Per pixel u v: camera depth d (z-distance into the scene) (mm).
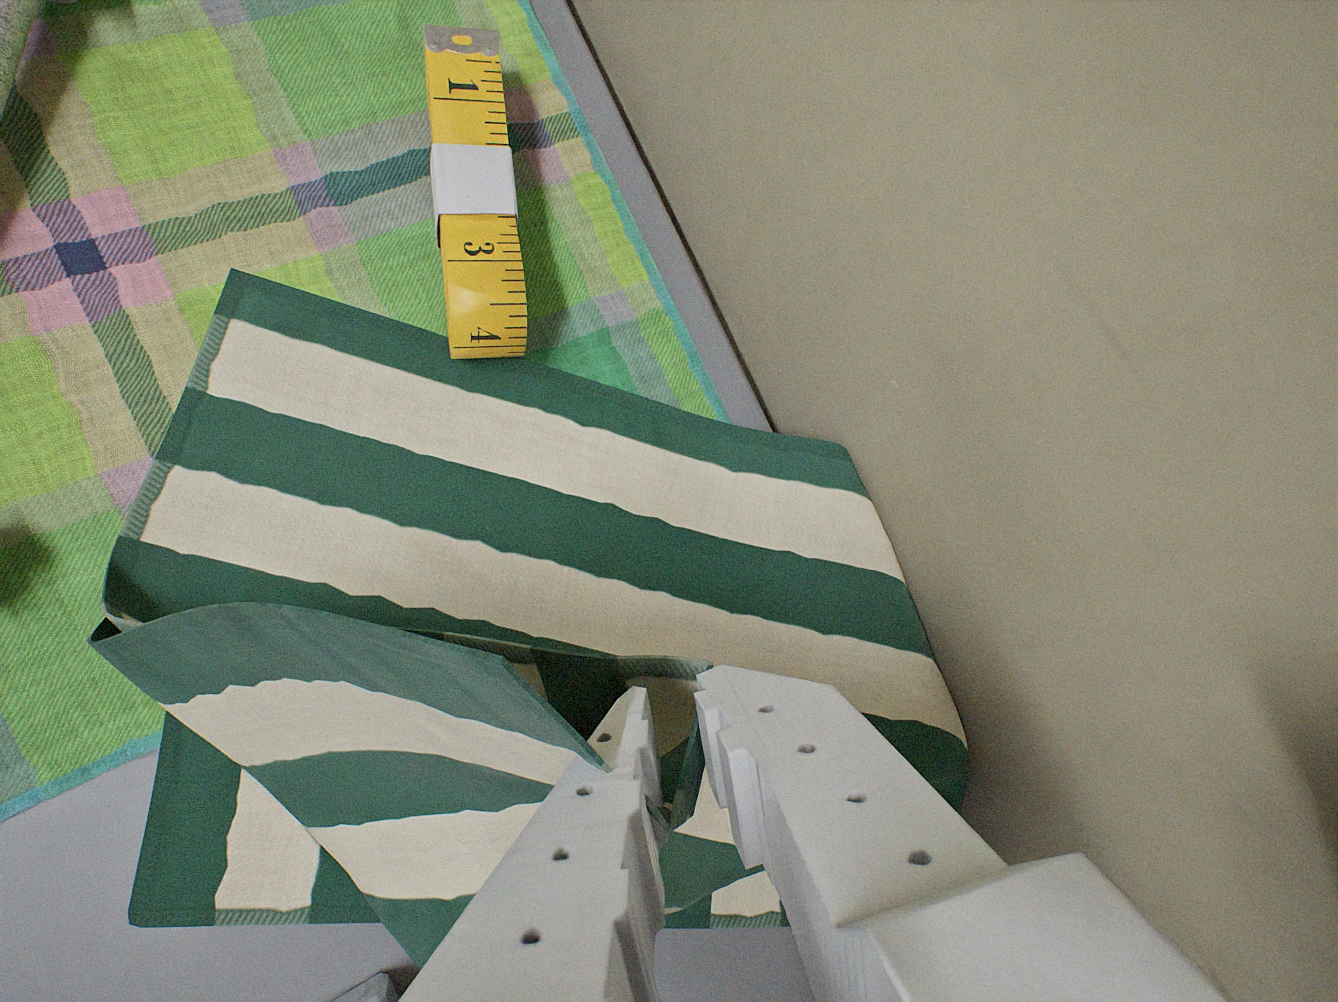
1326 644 134
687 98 240
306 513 209
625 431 241
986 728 237
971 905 53
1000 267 162
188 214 216
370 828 171
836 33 175
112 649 160
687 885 215
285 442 213
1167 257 131
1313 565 130
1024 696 214
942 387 193
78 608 196
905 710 224
